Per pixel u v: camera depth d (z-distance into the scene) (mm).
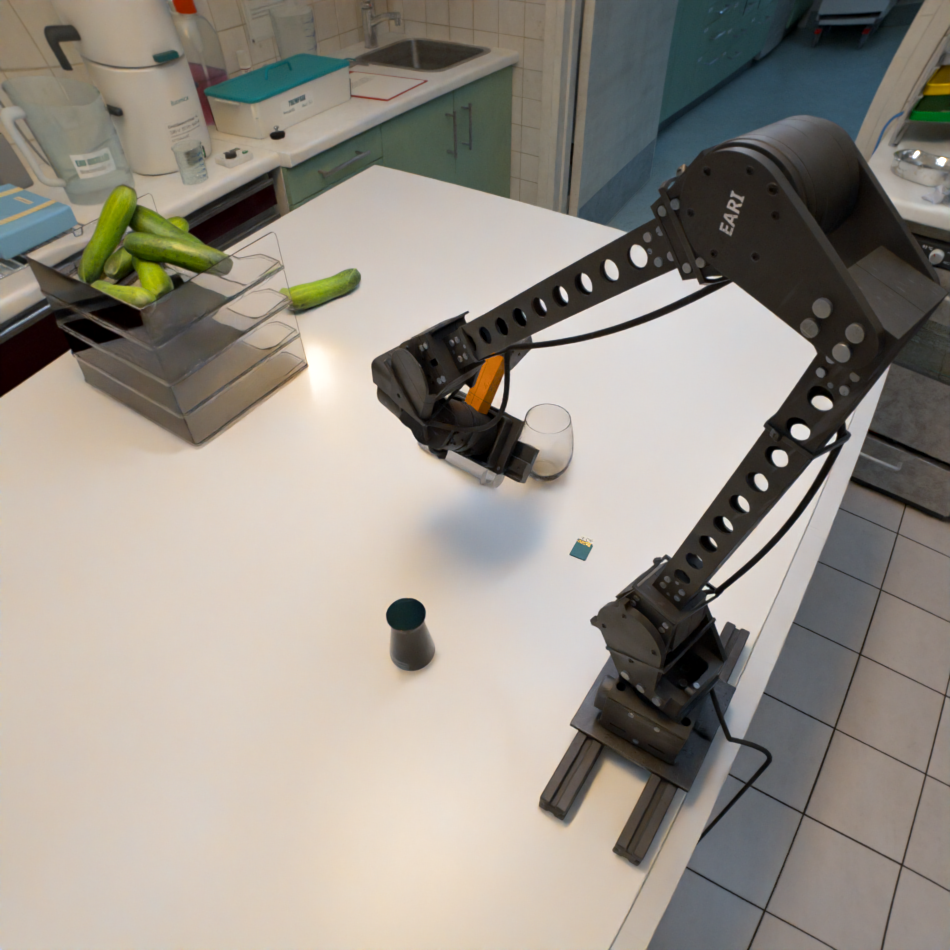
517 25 2253
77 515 976
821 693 1692
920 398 1803
